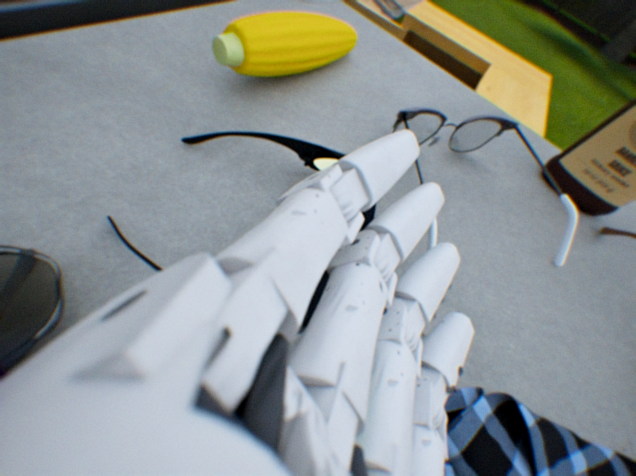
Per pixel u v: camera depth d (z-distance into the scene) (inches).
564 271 9.59
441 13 58.46
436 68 15.06
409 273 3.26
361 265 2.35
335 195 2.26
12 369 4.53
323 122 10.00
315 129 9.68
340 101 10.96
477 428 5.72
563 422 6.76
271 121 9.25
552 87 123.87
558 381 7.31
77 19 10.05
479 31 134.80
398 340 2.47
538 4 209.26
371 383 2.20
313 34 9.61
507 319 7.86
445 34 52.74
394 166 2.77
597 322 8.80
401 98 12.40
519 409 6.25
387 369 2.27
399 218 2.96
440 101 13.29
